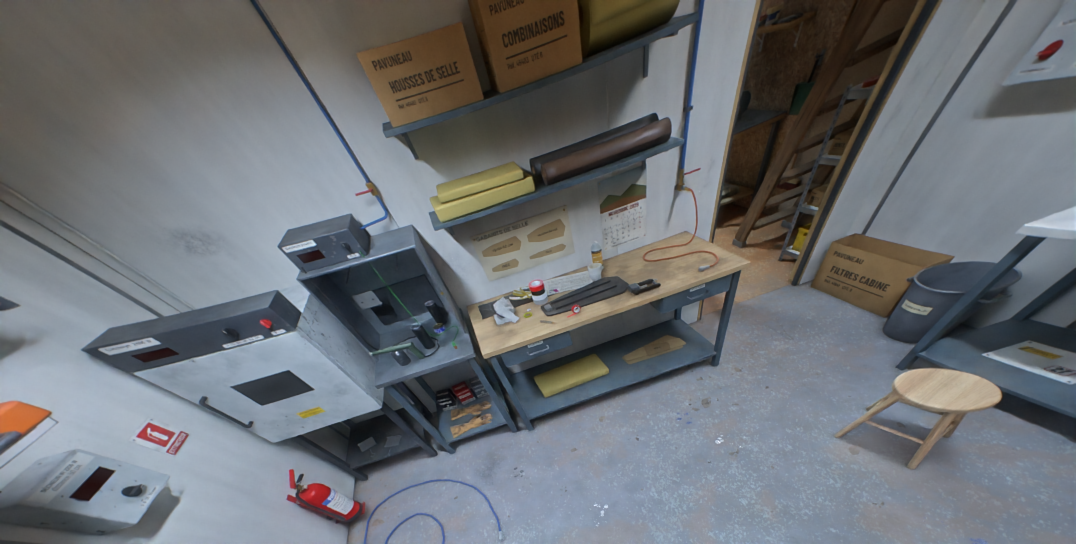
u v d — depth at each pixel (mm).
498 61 1394
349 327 1891
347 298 2048
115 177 1562
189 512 1529
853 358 2432
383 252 1663
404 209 1834
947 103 2207
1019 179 2076
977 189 2197
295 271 1912
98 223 1645
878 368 2337
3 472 1194
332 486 2361
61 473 1202
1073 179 1959
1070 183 1968
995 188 2146
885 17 2812
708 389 2506
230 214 1695
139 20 1350
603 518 2010
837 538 1720
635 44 1461
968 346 2139
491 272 2194
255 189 1653
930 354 2150
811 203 2988
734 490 1966
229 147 1554
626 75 1727
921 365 2291
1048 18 1924
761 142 3859
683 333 2754
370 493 2503
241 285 1903
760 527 1811
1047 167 2003
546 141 1800
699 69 1803
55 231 1644
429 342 2002
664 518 1938
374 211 1808
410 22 1452
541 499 2178
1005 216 2148
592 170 1756
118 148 1513
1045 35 1850
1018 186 2084
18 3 1315
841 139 2665
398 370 1955
